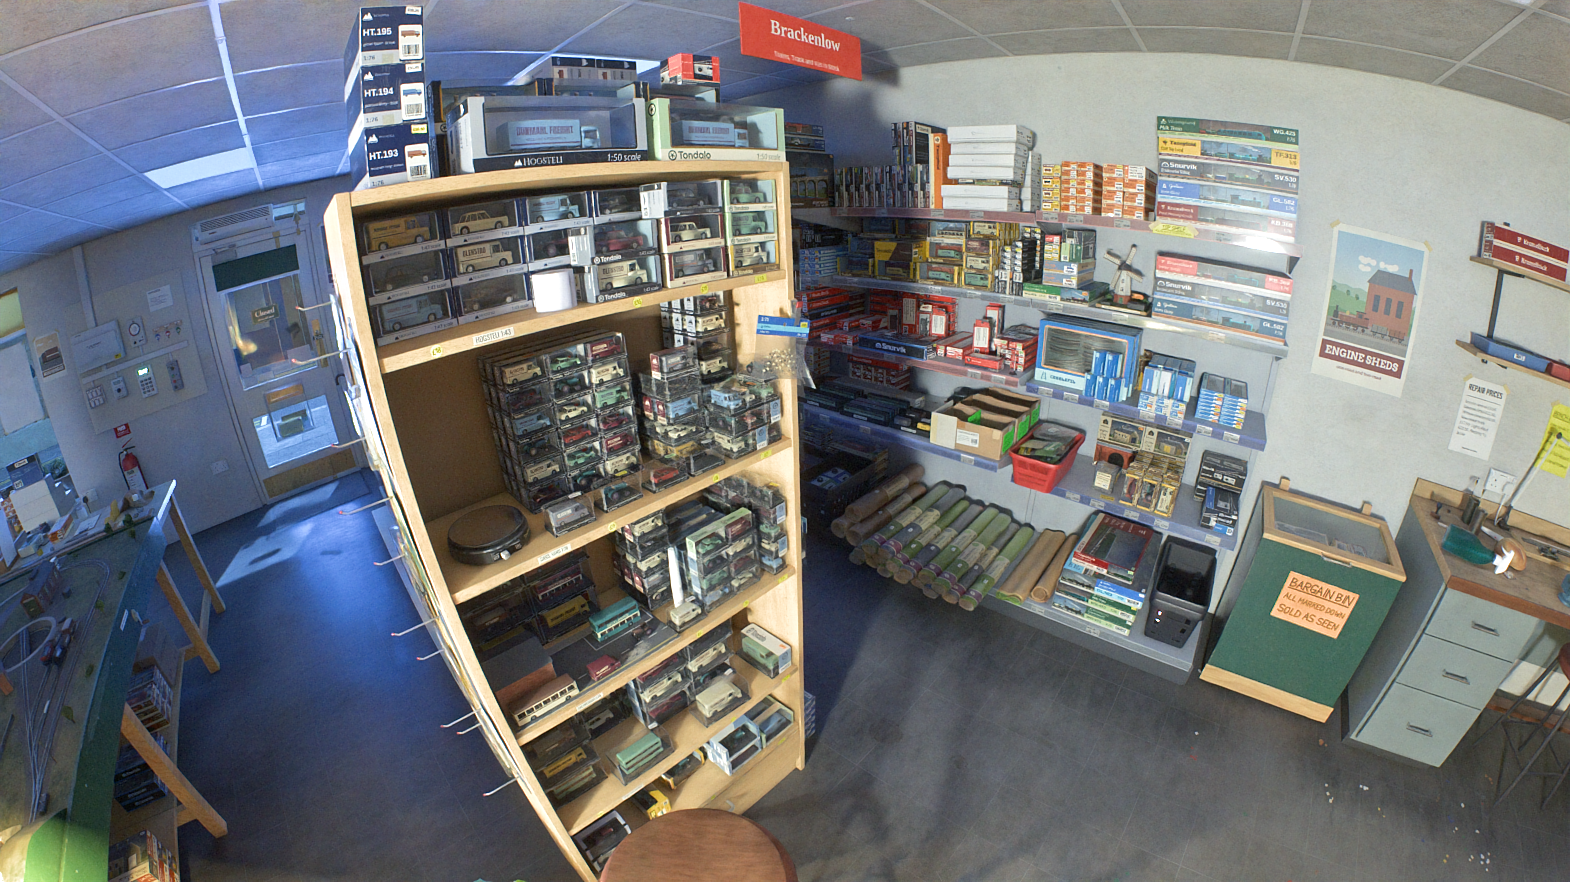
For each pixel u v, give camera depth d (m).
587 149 0.768
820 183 2.496
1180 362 1.891
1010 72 2.090
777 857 0.758
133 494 1.747
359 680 2.004
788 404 1.225
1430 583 1.037
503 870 1.317
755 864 0.747
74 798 0.470
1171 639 1.843
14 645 0.777
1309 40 1.035
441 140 0.726
